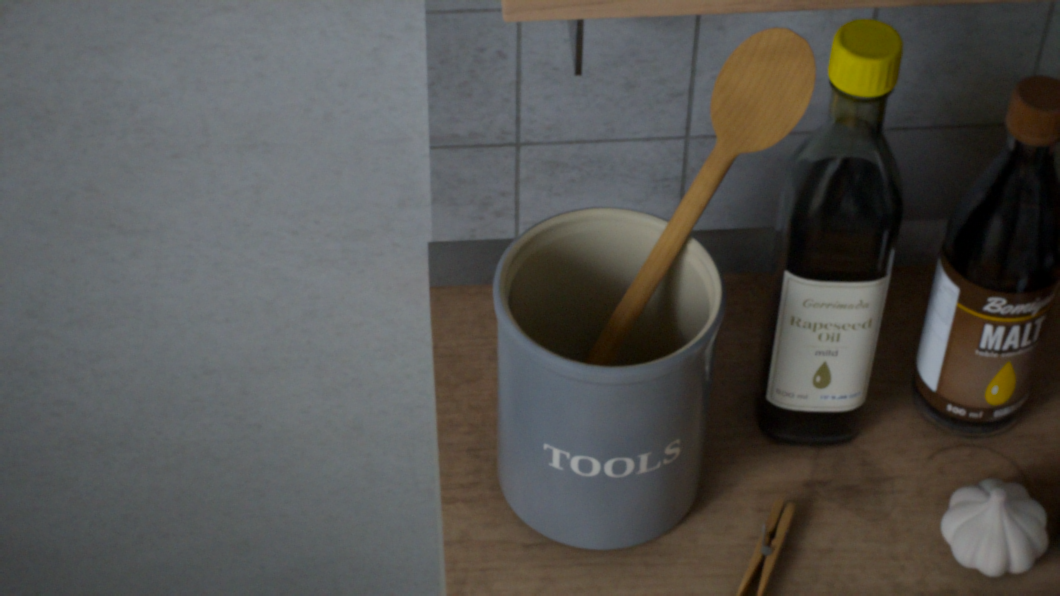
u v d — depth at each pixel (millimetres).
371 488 1439
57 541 1456
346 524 1466
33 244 1244
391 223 1253
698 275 1077
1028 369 1146
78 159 1197
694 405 1065
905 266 1278
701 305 1084
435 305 1250
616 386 1022
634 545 1123
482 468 1163
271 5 1126
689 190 1062
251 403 1364
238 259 1266
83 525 1445
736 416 1192
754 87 1043
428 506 1458
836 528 1137
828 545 1129
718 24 1147
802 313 1093
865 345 1112
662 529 1124
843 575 1115
